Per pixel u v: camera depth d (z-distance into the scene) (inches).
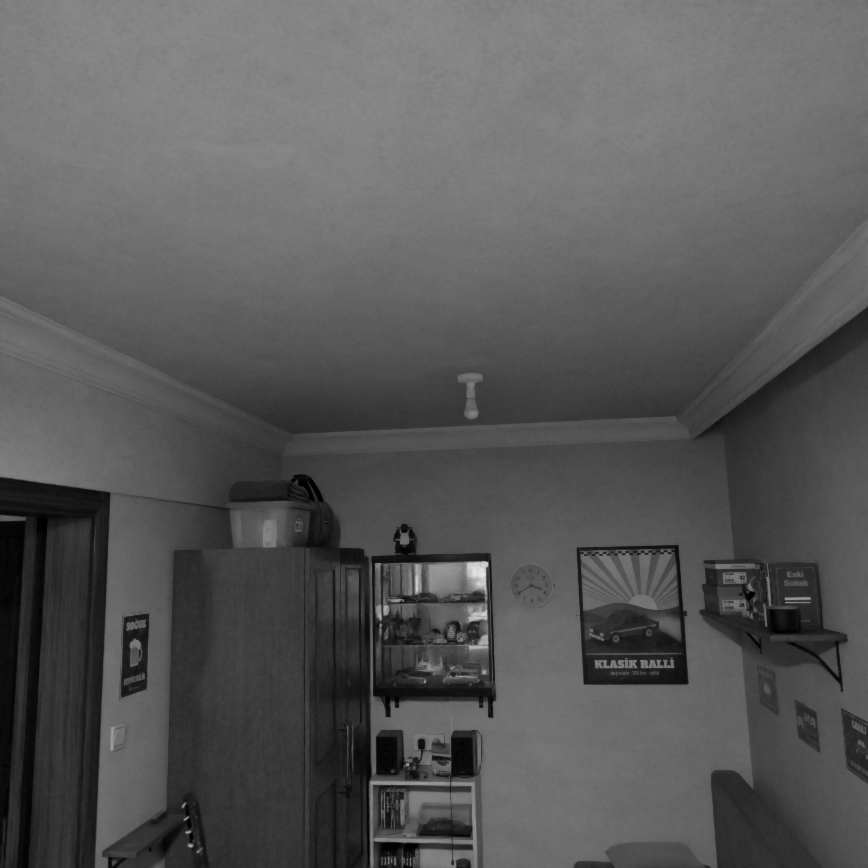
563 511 165.87
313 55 42.92
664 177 57.96
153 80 44.81
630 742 156.99
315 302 84.37
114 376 105.80
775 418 127.59
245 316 88.64
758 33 41.98
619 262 74.81
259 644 118.82
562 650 161.55
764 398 133.24
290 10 39.36
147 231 65.23
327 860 122.34
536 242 69.51
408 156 54.02
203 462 135.52
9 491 86.06
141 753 112.24
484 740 160.99
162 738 118.49
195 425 133.02
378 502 171.81
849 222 66.83
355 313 88.51
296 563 119.94
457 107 48.24
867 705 95.76
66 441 96.48
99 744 101.38
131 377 109.17
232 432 147.00
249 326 92.47
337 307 86.23
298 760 115.33
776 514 129.41
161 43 41.63
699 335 101.05
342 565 139.33
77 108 47.38
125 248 68.65
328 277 76.94
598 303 87.03
